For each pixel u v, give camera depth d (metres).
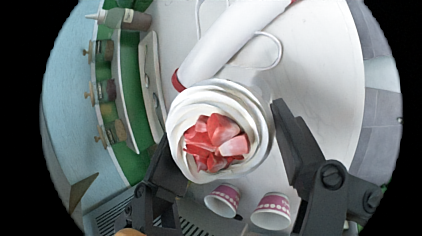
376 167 0.434
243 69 0.165
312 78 0.120
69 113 0.182
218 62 0.143
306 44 0.111
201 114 0.052
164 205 0.053
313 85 0.122
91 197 0.199
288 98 0.144
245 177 0.216
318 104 0.124
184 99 0.055
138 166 0.410
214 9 0.155
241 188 0.230
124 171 0.349
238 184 0.231
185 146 0.059
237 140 0.050
